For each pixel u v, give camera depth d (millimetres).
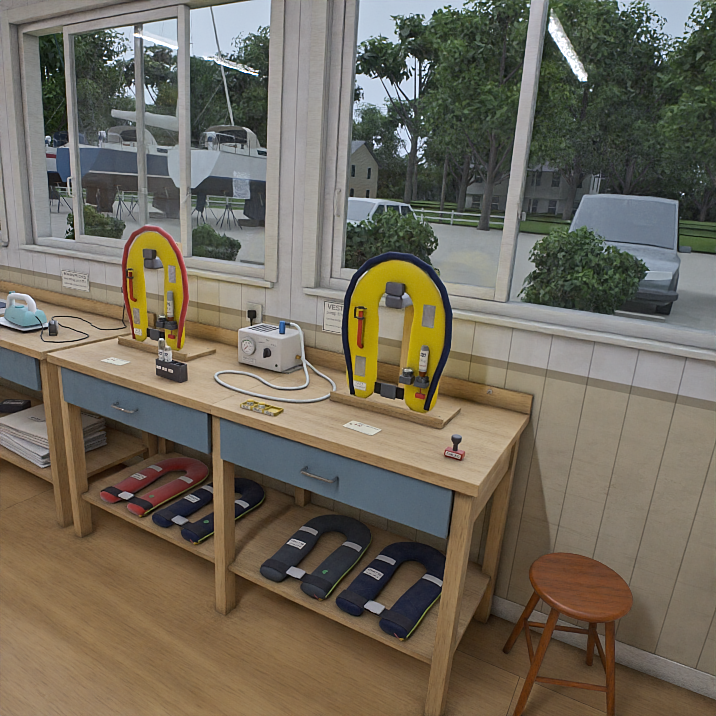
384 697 1771
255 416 1740
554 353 1840
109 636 1934
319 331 2289
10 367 2416
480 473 1463
